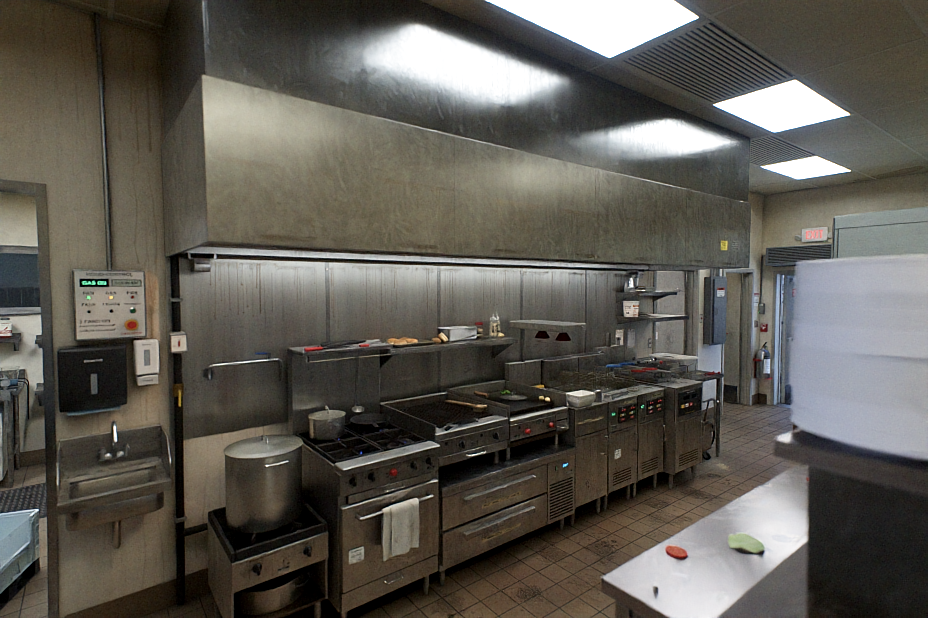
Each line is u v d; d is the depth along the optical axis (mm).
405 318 3729
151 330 2739
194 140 1963
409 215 2362
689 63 3057
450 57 2504
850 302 1026
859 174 6222
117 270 2569
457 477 3067
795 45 2879
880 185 6509
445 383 3982
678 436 4366
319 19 2085
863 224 4400
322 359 3152
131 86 2653
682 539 1758
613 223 3359
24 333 5066
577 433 3667
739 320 7546
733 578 1531
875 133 4561
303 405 3086
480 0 2383
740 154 4517
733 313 7608
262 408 3108
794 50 2938
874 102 3794
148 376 2654
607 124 3311
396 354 3354
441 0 2388
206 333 2899
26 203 5045
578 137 3134
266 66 1961
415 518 2675
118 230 2635
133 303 2614
